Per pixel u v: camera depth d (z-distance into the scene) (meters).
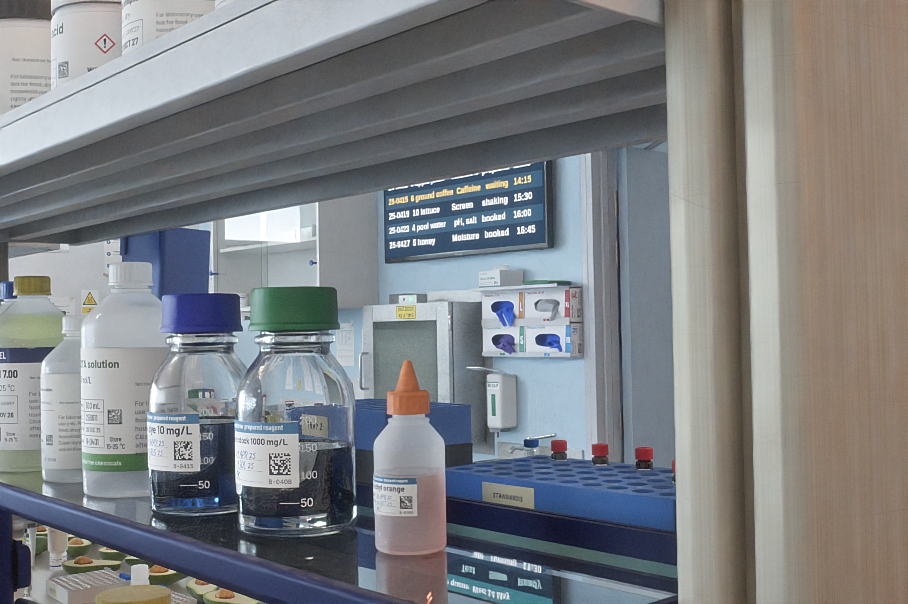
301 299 0.601
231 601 1.828
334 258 4.873
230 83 0.532
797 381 0.395
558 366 4.162
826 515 0.396
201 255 1.332
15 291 0.929
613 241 4.095
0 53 0.868
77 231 1.478
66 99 0.681
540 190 4.144
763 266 0.405
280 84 0.626
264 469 0.590
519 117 0.687
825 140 0.404
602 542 0.545
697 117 0.428
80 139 0.675
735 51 0.429
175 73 0.566
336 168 0.858
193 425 0.664
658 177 4.219
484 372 4.477
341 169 0.864
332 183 1.013
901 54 0.447
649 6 0.444
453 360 4.370
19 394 0.902
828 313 0.401
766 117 0.404
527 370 4.291
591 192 4.021
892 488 0.430
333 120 0.715
